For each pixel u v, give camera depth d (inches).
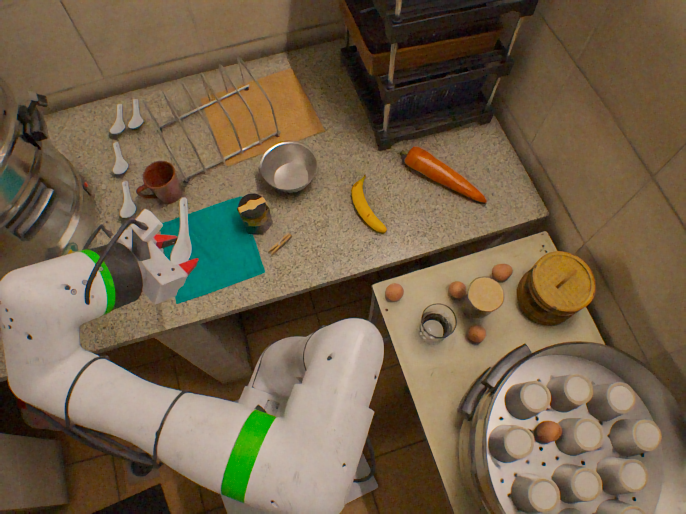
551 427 36.13
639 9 31.00
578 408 38.52
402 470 67.80
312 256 47.69
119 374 26.92
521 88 48.30
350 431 25.34
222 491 24.62
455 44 44.15
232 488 24.23
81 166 52.06
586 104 39.47
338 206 50.00
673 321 36.30
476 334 44.00
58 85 52.37
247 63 58.22
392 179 51.37
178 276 30.81
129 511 64.92
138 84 56.22
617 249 40.86
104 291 26.91
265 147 52.91
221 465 24.12
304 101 55.59
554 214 49.14
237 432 24.85
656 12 29.73
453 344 45.70
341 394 26.06
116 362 73.90
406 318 46.75
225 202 50.13
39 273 24.60
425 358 45.15
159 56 53.75
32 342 24.45
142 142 53.36
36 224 38.61
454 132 53.98
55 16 45.14
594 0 34.80
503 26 47.95
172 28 51.10
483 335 44.22
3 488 52.58
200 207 49.92
